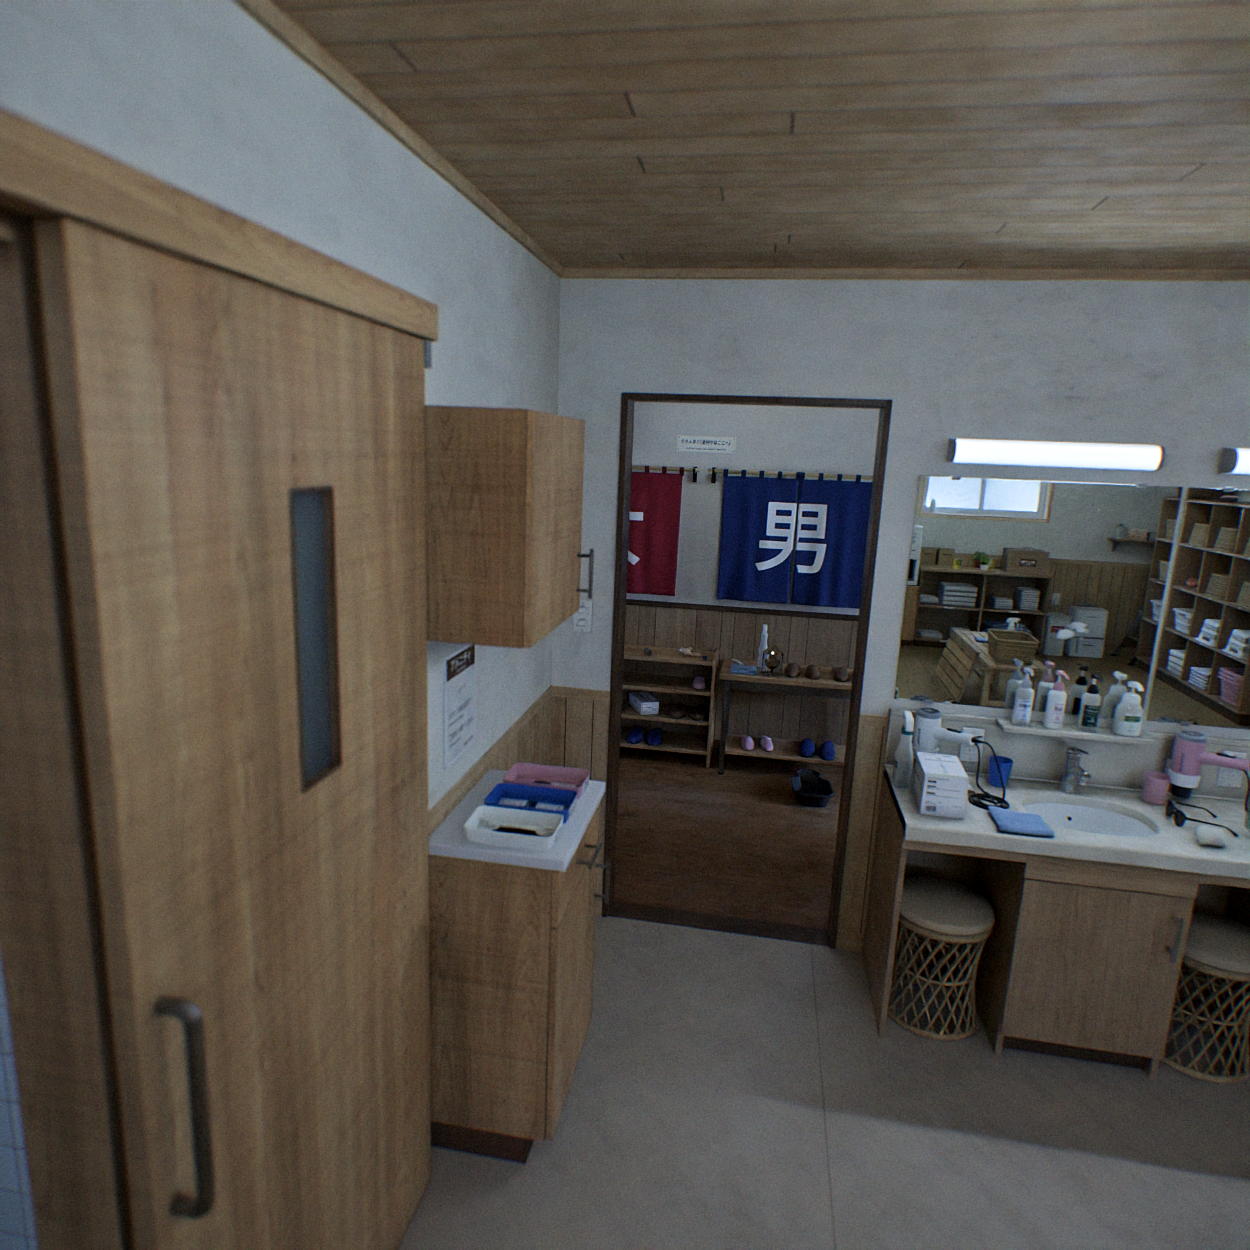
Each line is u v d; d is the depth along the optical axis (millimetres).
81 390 851
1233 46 1187
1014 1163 2193
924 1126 2304
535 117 1542
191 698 1053
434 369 1855
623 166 1787
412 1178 1943
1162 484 2627
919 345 2675
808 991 2868
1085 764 2815
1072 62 1252
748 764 4960
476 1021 2070
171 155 1025
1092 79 1304
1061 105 1403
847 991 2876
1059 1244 1969
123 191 867
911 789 2729
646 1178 2103
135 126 966
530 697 2861
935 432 2718
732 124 1538
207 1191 1077
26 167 755
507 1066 2079
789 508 4733
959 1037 2645
